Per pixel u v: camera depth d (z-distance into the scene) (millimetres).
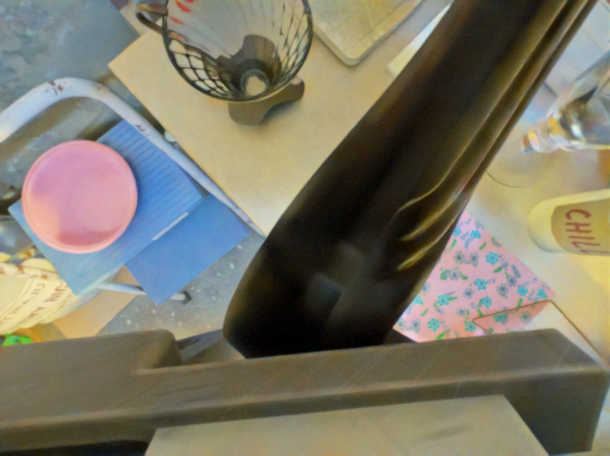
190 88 326
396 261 55
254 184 323
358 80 329
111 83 830
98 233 636
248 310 60
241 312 61
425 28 324
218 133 324
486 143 68
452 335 319
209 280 1131
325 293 55
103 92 436
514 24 70
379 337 54
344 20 328
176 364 51
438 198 61
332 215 58
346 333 54
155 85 325
